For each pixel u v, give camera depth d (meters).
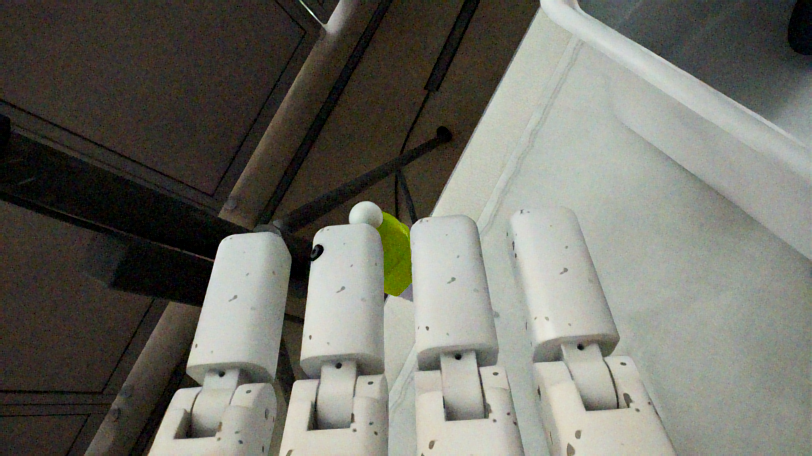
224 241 0.094
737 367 0.200
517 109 0.293
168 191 1.331
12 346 1.162
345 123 1.409
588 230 0.248
